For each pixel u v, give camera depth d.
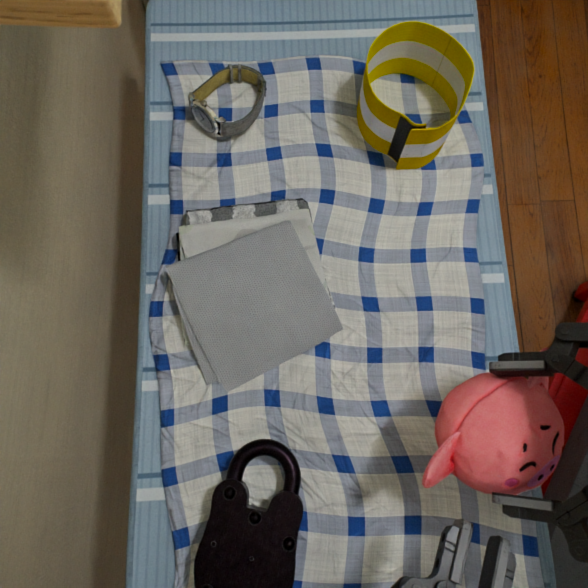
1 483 0.472
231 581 0.481
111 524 0.757
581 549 0.366
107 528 0.741
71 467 0.616
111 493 0.754
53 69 0.579
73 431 0.619
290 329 0.547
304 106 0.629
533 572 0.513
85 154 0.659
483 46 1.677
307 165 0.610
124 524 0.816
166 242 0.589
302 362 0.558
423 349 0.562
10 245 0.483
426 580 0.390
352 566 0.513
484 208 0.601
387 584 0.509
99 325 0.700
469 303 0.573
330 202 0.601
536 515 0.390
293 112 0.627
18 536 0.504
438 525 0.522
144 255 0.587
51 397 0.563
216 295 0.549
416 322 0.569
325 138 0.620
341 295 0.575
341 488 0.529
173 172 0.607
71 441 0.614
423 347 0.562
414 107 0.629
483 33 1.688
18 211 0.498
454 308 0.572
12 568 0.495
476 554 0.517
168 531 0.520
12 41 0.497
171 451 0.535
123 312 0.800
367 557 0.515
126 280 0.815
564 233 1.534
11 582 0.494
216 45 0.648
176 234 0.576
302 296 0.549
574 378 0.394
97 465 0.698
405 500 0.527
